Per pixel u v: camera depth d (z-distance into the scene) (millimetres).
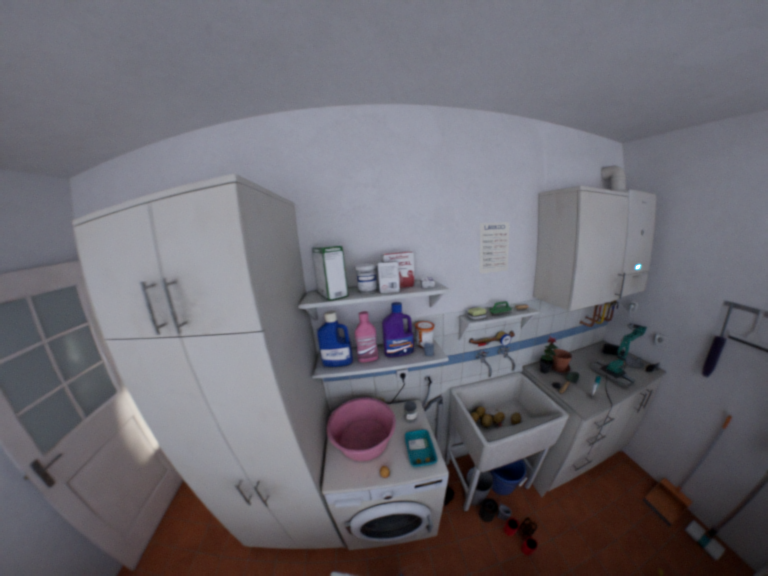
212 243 507
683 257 848
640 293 1172
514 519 955
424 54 613
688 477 623
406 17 453
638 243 977
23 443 356
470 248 1173
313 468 789
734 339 538
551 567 673
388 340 1071
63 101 337
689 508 553
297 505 787
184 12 298
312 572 828
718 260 639
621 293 987
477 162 1067
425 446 968
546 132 1058
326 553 944
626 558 536
